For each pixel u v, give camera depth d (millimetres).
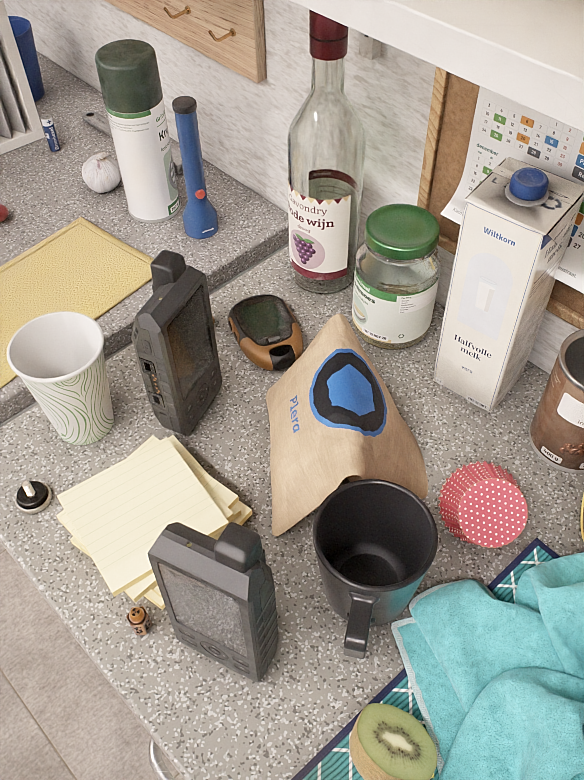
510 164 575
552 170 585
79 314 639
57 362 675
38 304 814
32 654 1475
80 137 1030
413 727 499
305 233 745
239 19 765
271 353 734
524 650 534
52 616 1524
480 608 541
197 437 689
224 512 596
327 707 535
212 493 616
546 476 656
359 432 575
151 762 614
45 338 652
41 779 1331
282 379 663
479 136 621
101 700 1416
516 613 540
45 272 847
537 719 481
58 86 1119
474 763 495
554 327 698
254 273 831
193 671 553
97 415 660
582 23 281
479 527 572
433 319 781
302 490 594
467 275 601
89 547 570
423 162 686
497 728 500
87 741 1370
